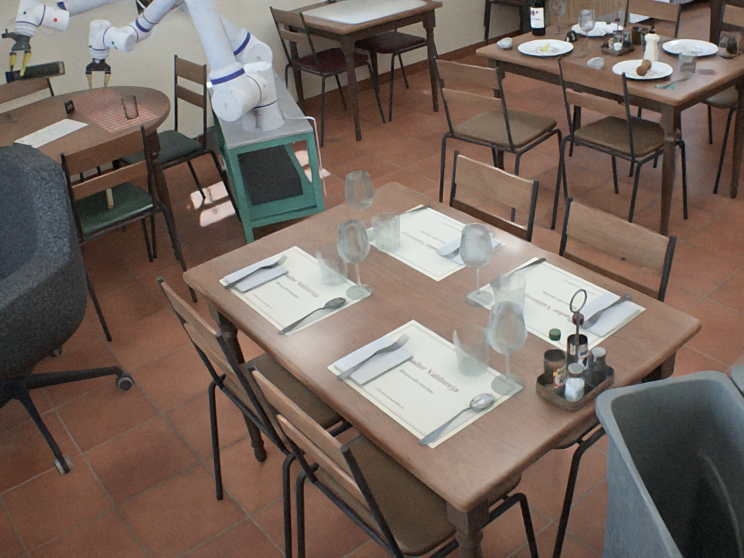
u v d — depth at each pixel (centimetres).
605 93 350.5
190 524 236.0
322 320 198.9
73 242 253.7
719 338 293.3
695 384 147.0
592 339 181.6
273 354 189.7
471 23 637.1
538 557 197.9
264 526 233.8
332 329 195.1
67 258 249.2
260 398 216.0
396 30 554.6
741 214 375.9
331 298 207.3
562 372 163.2
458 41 634.4
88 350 323.9
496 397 167.3
